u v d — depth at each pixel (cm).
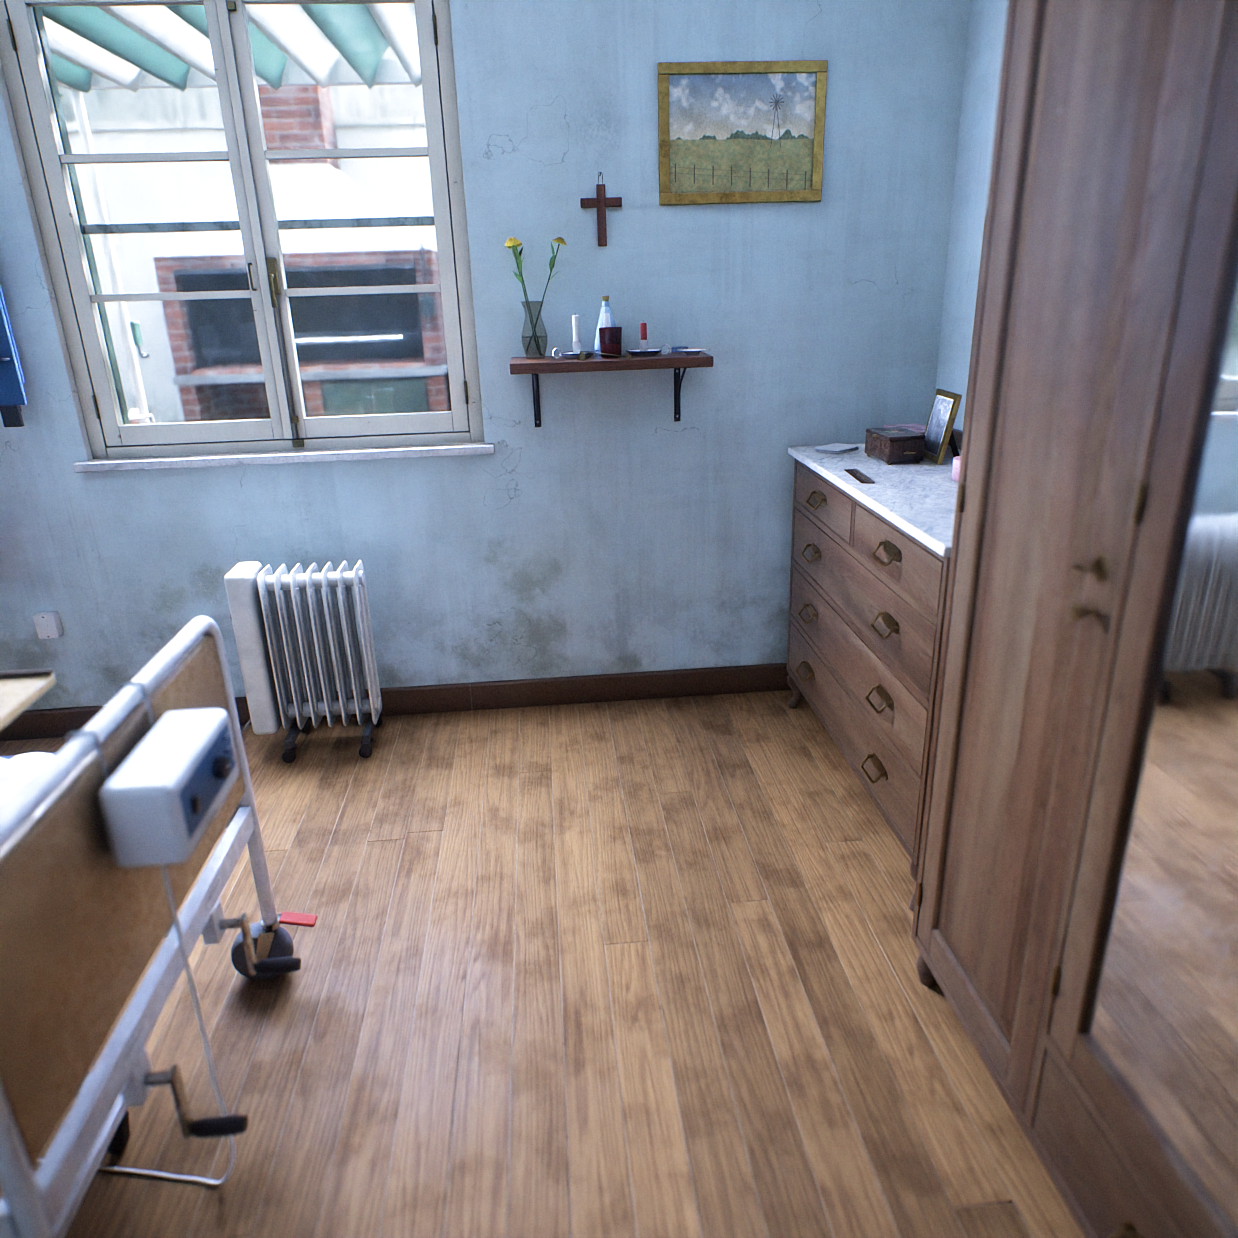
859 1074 169.1
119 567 291.3
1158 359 104.2
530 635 311.8
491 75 252.8
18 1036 102.2
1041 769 135.5
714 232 272.1
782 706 313.9
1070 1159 133.3
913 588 198.5
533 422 286.8
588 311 276.7
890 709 215.8
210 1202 149.1
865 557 226.8
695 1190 148.6
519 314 275.3
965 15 257.9
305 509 290.1
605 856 235.3
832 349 287.1
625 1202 147.0
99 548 288.6
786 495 302.4
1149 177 104.5
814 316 283.1
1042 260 127.0
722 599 313.3
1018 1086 147.7
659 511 300.5
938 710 169.8
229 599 270.3
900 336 287.5
